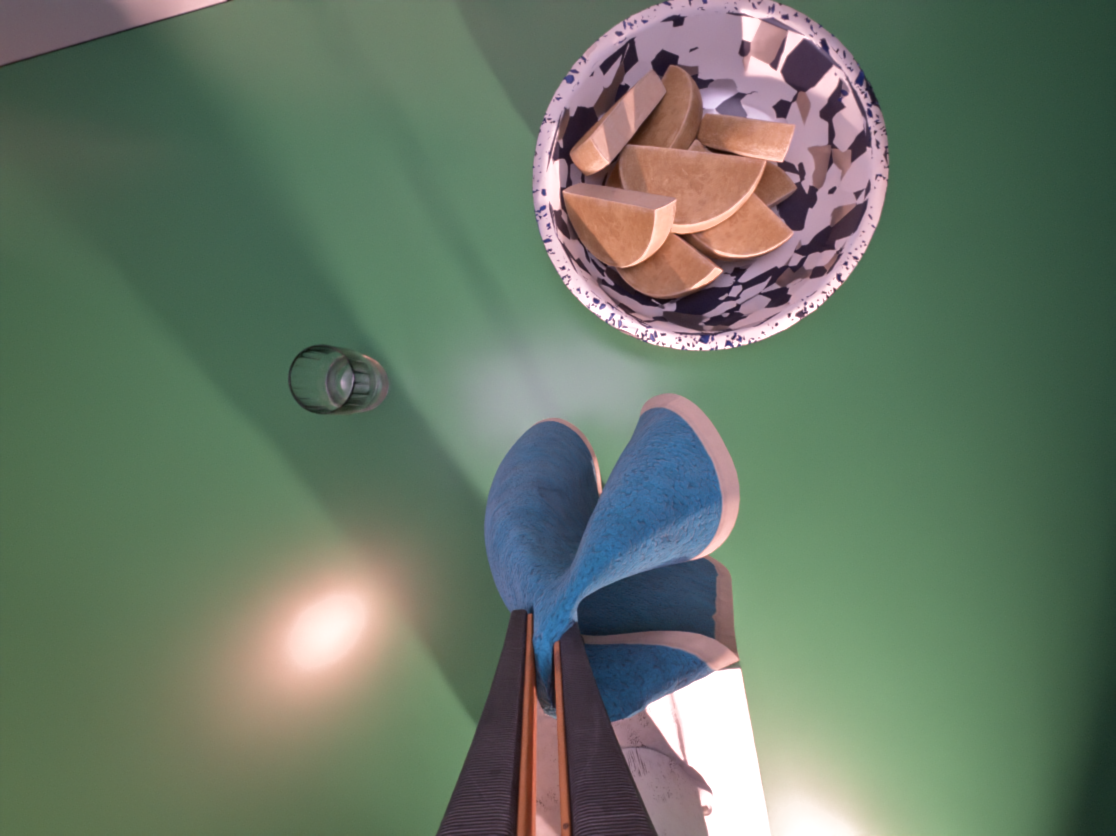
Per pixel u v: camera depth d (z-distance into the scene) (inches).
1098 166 20.00
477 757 2.48
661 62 18.95
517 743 2.58
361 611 23.75
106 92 23.46
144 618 24.77
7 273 24.40
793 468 21.67
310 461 23.57
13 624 25.43
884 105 20.57
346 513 23.55
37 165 23.96
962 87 20.28
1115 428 20.47
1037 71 20.01
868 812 22.19
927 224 20.67
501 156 22.03
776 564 21.95
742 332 17.87
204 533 24.24
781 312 17.75
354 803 24.32
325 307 23.10
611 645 4.60
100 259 23.94
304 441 23.54
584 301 18.32
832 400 21.37
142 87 23.29
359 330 23.02
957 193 20.51
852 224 17.56
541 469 7.57
